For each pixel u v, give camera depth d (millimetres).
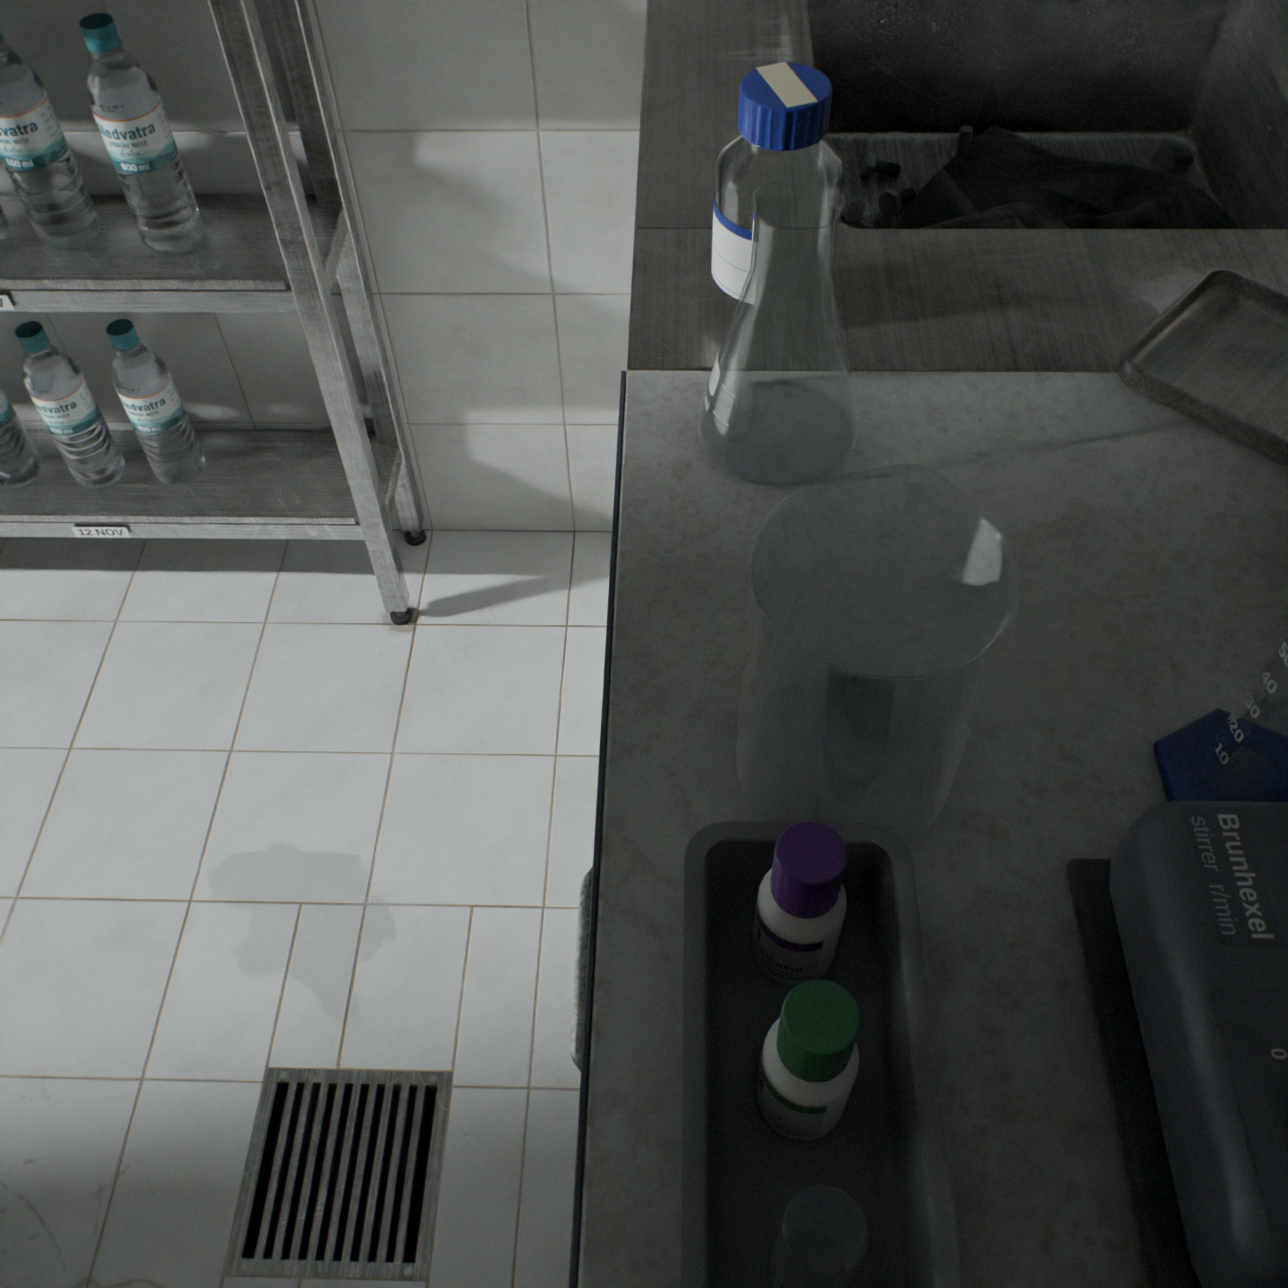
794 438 643
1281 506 607
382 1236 1228
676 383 670
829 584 582
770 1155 424
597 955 473
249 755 1572
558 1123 1290
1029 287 715
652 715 539
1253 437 623
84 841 1502
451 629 1690
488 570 1753
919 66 1100
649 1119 436
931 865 493
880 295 713
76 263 1294
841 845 409
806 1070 381
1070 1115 434
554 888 1453
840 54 1093
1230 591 575
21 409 1636
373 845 1491
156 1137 1289
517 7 1200
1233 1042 378
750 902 481
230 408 1624
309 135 1279
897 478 624
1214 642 558
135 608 1722
